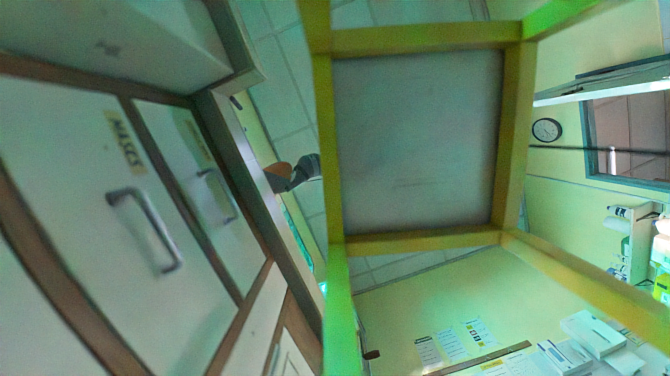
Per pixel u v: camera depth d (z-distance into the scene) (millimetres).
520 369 1432
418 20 2133
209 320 257
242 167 442
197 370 214
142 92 285
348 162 362
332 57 313
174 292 227
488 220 387
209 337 246
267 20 2139
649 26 1017
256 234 455
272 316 392
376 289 2847
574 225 2001
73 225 161
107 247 180
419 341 1965
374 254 364
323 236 2718
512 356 1531
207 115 417
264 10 2106
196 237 290
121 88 253
